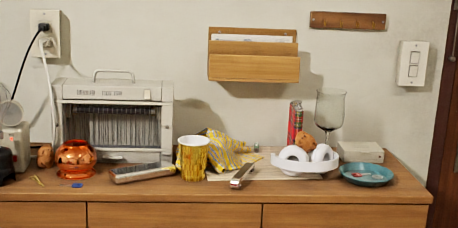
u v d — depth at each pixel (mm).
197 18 1690
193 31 1699
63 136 1565
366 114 1811
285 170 1543
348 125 1815
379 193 1486
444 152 1865
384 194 1482
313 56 1748
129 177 1465
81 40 1679
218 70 1642
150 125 1658
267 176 1548
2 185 1417
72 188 1428
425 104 1818
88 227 1432
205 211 1447
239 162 1615
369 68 1772
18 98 1707
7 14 1643
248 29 1703
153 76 1724
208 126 1778
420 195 1486
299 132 1547
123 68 1710
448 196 1908
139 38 1691
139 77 1721
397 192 1497
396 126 1829
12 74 1688
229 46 1669
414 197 1480
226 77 1649
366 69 1772
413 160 1865
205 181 1506
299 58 1652
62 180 1470
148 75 1721
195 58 1720
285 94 1772
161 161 1552
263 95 1767
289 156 1539
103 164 1583
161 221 1444
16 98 1707
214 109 1766
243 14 1698
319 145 1564
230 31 1700
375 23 1724
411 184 1552
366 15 1715
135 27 1682
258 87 1759
